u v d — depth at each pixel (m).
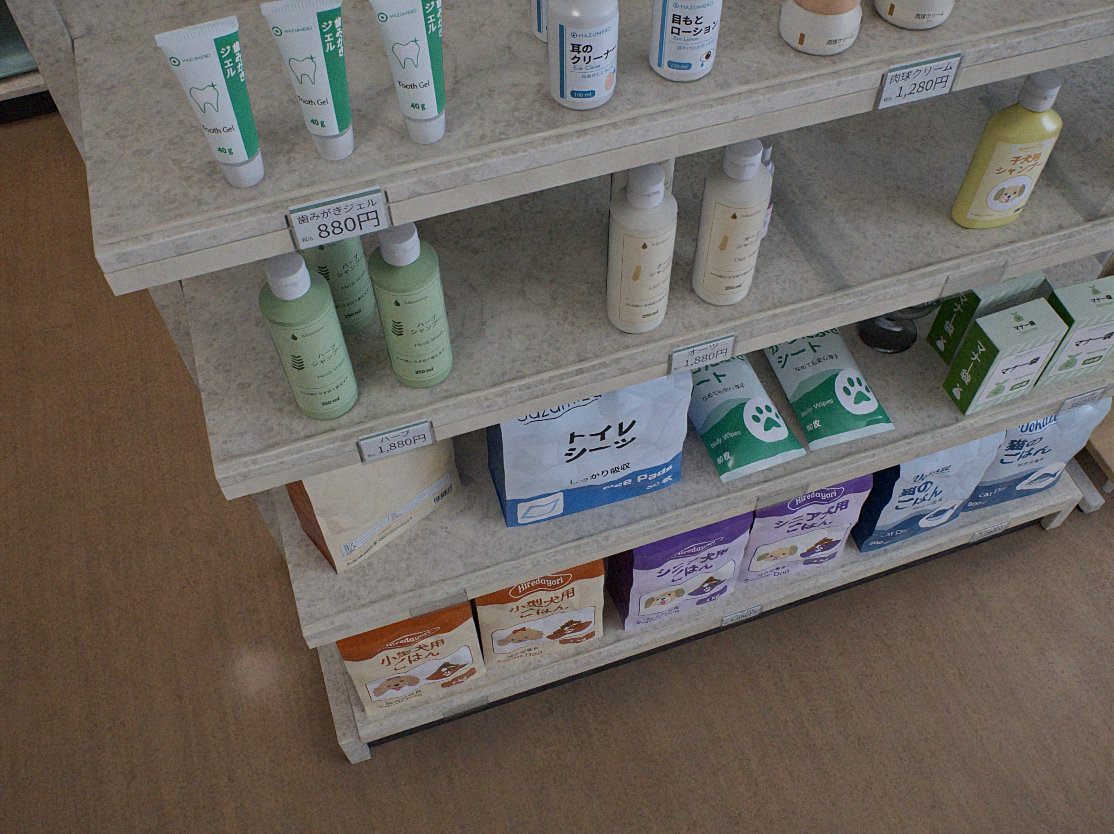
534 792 1.468
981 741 1.500
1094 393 1.287
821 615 1.615
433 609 1.157
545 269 0.957
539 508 1.148
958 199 0.968
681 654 1.582
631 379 0.917
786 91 0.699
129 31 0.745
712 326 0.912
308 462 0.858
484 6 0.756
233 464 0.839
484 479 1.215
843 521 1.409
